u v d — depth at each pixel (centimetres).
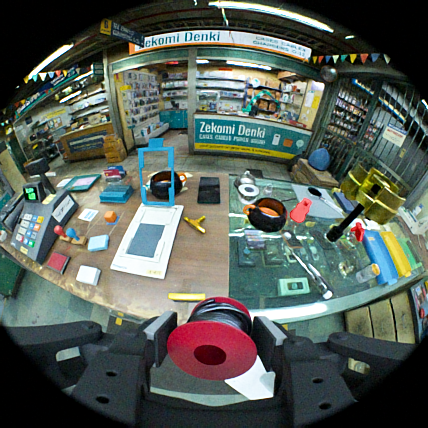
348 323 75.4
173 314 7.2
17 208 27.5
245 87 347.3
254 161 276.6
